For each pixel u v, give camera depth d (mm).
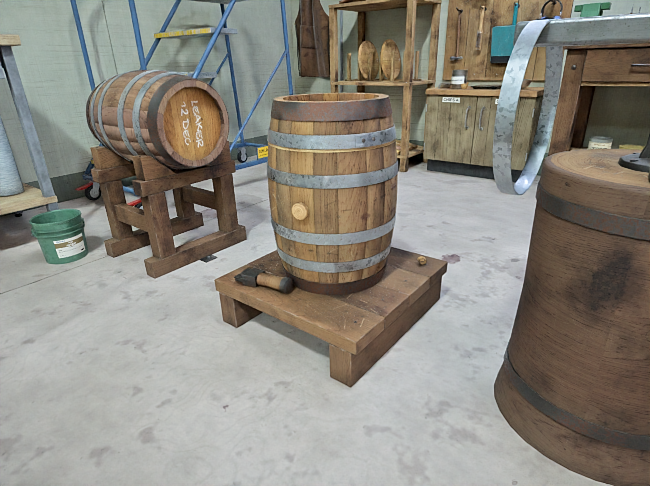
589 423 800
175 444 924
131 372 1144
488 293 1480
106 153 1705
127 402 1043
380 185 1092
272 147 1111
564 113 2199
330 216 1075
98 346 1254
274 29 3634
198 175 1689
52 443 934
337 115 1000
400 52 3241
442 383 1076
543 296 827
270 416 990
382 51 2970
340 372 1072
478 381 1080
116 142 1598
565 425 831
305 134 1023
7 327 1359
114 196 1771
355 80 3232
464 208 2319
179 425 972
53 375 1141
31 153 1864
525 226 2052
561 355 809
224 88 3368
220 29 2377
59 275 1690
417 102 3288
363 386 1073
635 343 717
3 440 945
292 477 843
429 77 3115
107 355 1214
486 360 1154
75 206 2526
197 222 2135
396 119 3447
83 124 2612
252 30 3454
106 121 1574
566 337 793
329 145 1013
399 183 2817
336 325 1066
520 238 1919
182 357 1198
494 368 1123
